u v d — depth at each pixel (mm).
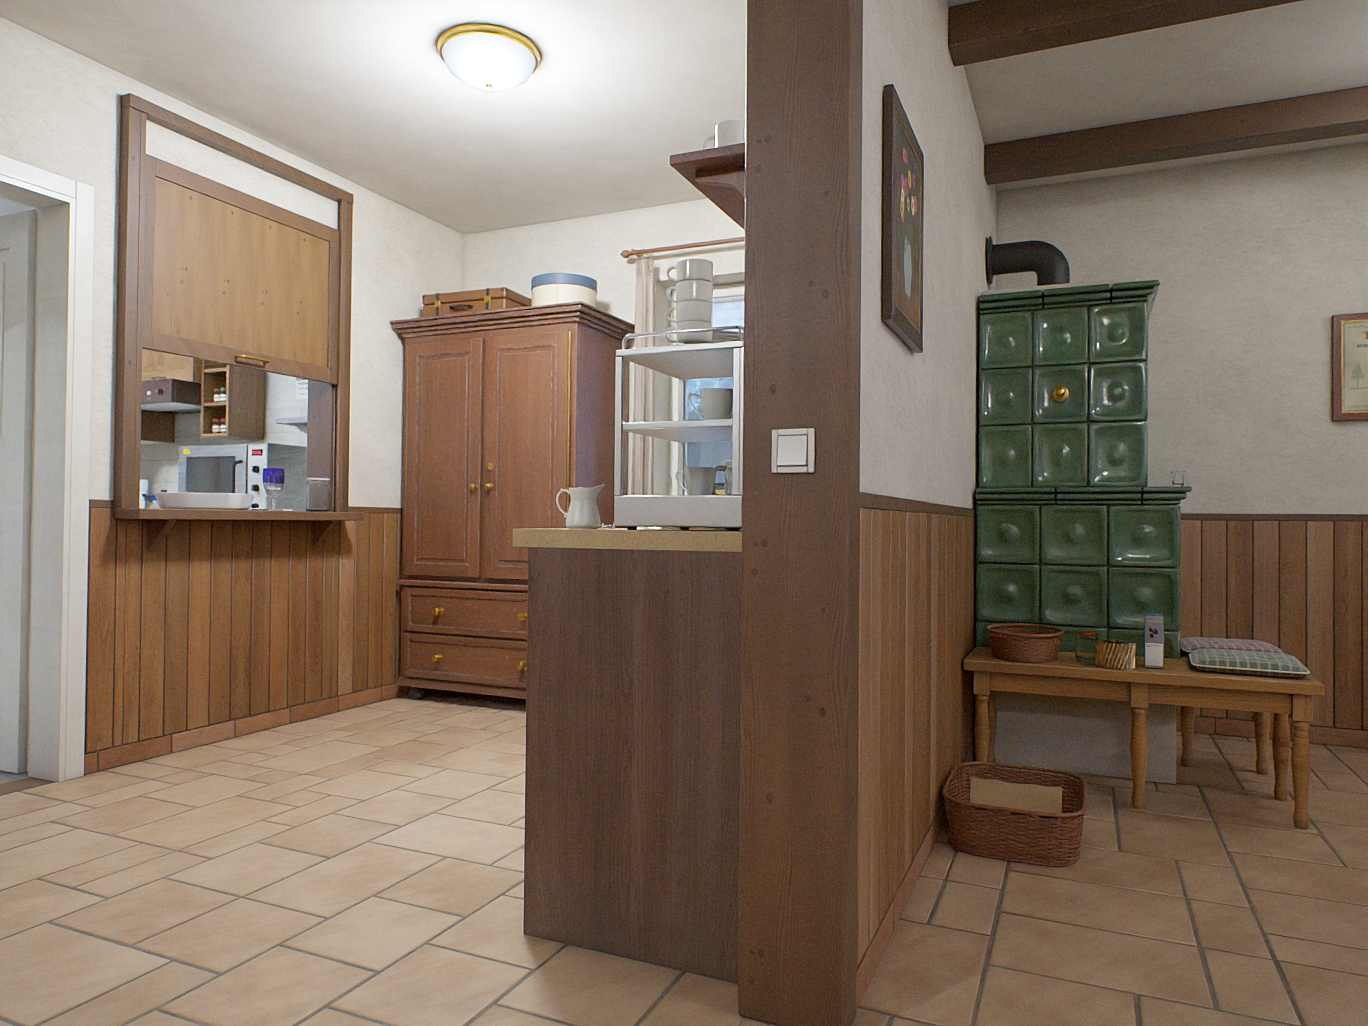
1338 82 3278
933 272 2564
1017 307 3501
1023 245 3870
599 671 1921
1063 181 4245
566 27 2962
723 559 1810
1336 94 3332
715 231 4494
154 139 3418
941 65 2694
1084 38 2760
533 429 4247
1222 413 3979
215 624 3658
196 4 2850
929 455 2507
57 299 3138
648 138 3813
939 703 2656
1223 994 1761
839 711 1595
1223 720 3951
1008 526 3432
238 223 3730
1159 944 1971
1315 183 3853
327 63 3211
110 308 3265
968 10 2794
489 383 4352
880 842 1886
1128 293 3326
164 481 6105
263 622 3872
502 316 4299
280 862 2392
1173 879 2333
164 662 3457
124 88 3310
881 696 1892
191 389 5520
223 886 2232
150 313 3370
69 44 3098
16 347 3202
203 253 3583
